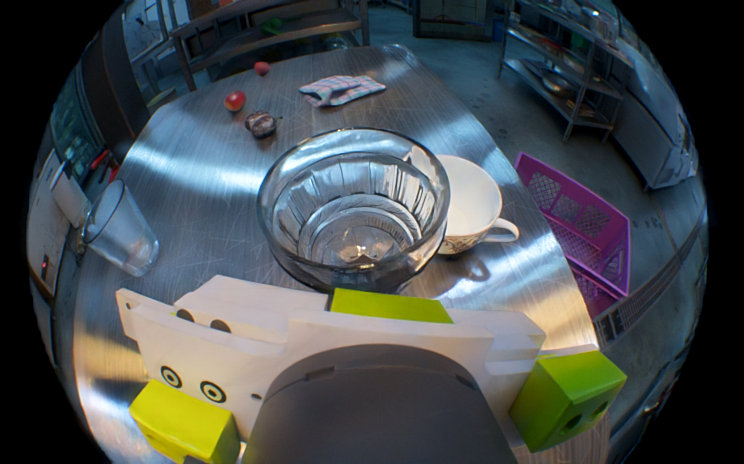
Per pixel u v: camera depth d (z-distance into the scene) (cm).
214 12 48.6
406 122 35.7
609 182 122.7
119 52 35.5
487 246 24.6
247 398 5.8
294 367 5.4
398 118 36.3
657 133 82.1
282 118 38.5
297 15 87.3
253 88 47.0
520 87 184.6
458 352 5.6
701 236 84.2
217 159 34.5
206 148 36.6
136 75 246.1
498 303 21.5
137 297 7.7
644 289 82.9
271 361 5.6
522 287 22.0
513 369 6.0
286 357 5.5
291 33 64.9
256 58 91.7
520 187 28.4
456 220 25.6
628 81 91.3
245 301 7.9
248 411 5.9
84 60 20.0
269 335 6.6
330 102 38.2
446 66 202.4
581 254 98.6
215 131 39.1
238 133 37.6
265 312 7.4
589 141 145.4
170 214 29.6
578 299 20.6
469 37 256.6
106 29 18.8
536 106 167.0
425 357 5.2
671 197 115.4
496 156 31.4
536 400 5.2
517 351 6.9
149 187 33.4
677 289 74.1
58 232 110.2
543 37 132.2
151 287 23.9
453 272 23.4
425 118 36.1
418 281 23.2
